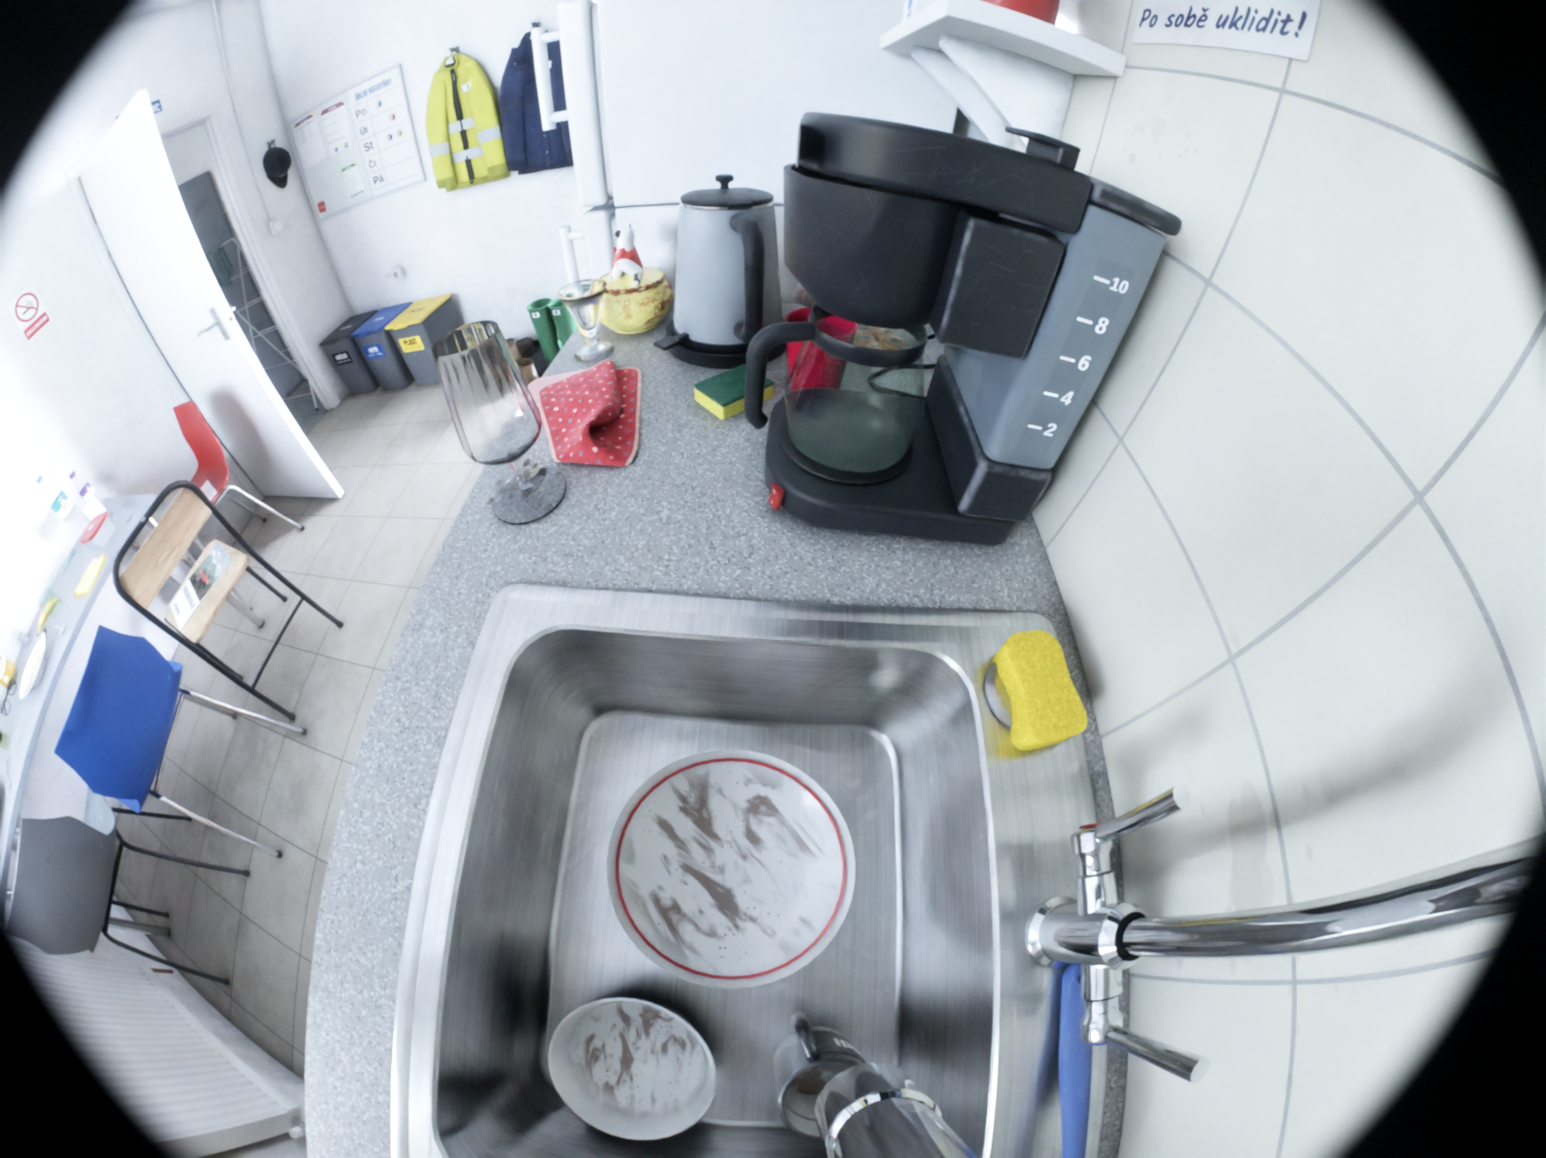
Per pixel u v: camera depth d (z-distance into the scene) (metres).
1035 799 0.284
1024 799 0.285
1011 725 0.315
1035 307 0.234
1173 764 0.226
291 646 1.244
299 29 0.637
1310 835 0.107
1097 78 0.219
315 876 0.811
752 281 0.462
